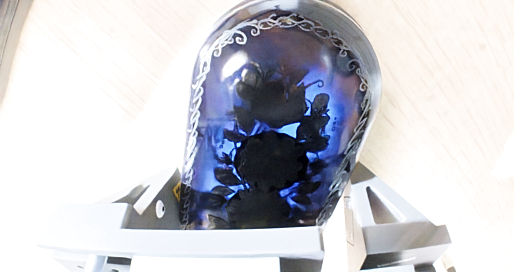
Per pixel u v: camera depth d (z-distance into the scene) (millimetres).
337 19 86
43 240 79
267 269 74
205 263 76
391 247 97
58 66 121
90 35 115
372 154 142
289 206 119
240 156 107
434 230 99
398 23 111
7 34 99
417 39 114
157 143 141
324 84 93
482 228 170
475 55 116
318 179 112
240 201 118
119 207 87
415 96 126
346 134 103
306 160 108
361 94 96
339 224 165
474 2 104
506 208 162
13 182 158
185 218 127
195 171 113
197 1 109
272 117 99
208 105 99
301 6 85
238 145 105
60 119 135
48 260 197
